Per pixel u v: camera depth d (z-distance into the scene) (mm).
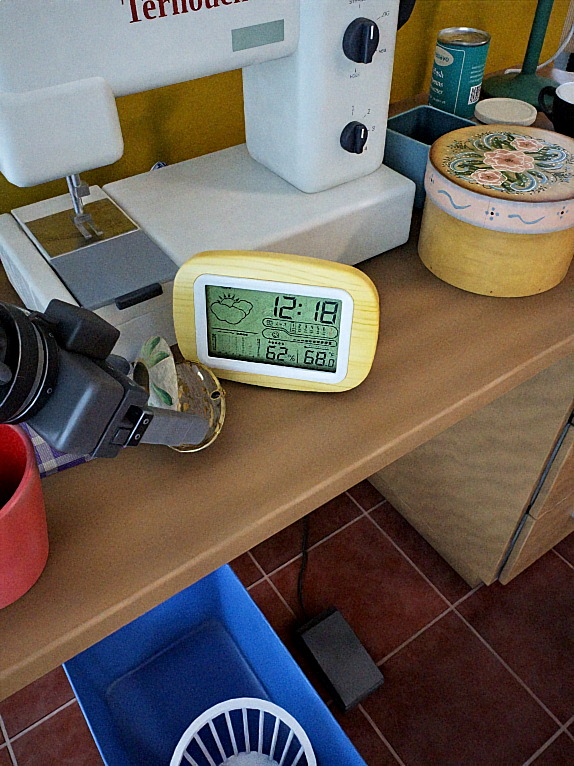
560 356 596
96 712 915
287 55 539
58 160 467
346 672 1064
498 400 927
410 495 1265
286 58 551
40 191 798
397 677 1098
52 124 449
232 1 476
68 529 443
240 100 887
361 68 564
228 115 890
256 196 626
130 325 536
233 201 619
